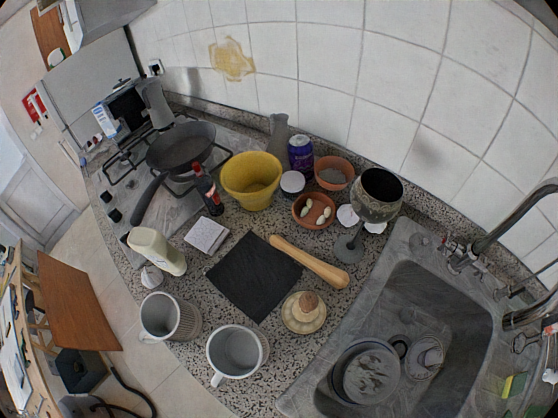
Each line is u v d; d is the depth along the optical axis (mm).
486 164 256
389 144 409
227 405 248
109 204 536
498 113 182
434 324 419
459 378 235
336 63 352
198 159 493
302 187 458
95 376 734
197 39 518
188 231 466
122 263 422
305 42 353
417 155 374
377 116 382
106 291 1241
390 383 321
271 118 517
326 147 535
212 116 776
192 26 479
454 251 322
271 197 489
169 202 516
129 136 756
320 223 434
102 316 1085
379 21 229
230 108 682
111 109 618
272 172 472
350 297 356
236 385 273
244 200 415
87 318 910
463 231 375
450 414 164
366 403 290
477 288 308
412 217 442
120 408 631
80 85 644
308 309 229
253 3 328
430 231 415
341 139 495
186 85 766
